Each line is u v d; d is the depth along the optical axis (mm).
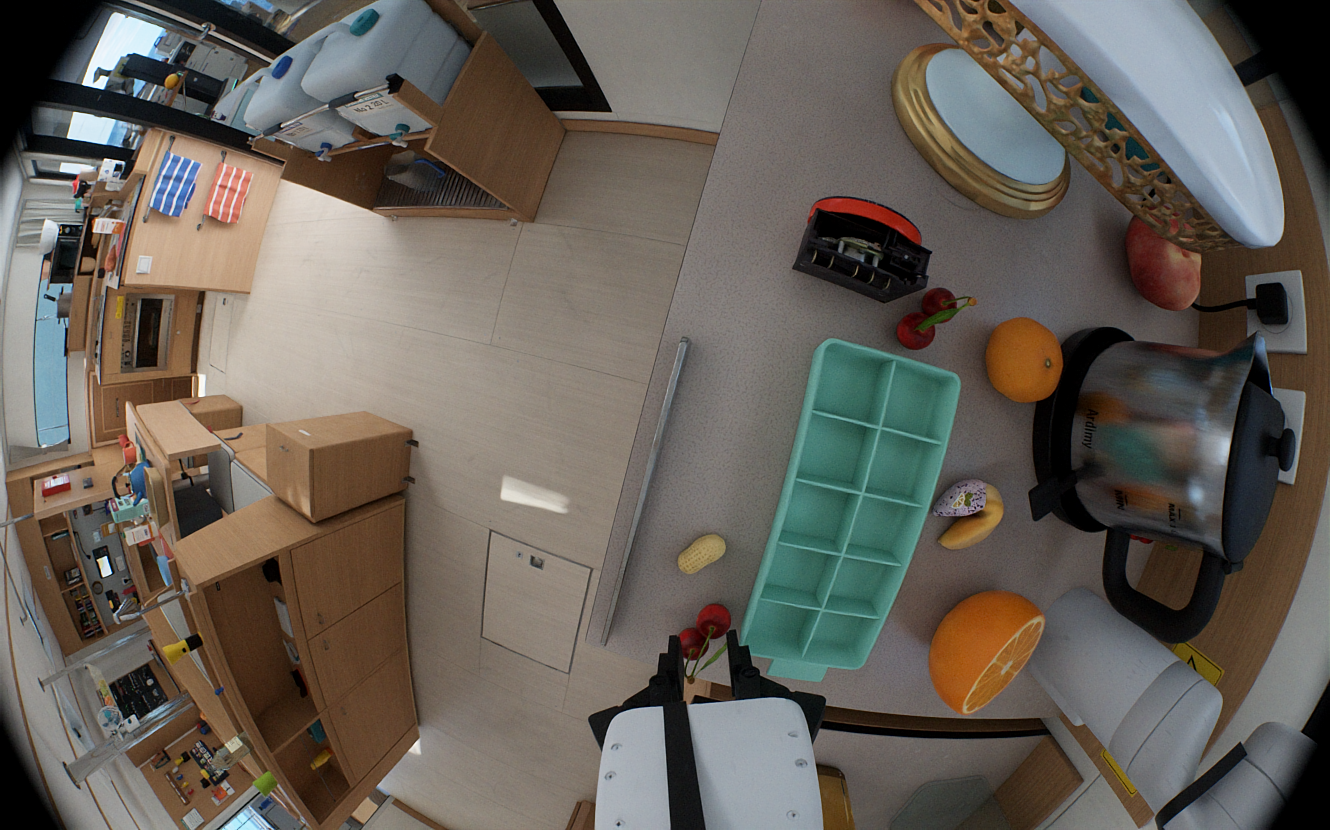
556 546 1314
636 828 109
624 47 639
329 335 1364
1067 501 222
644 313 1152
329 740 951
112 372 907
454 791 1776
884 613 244
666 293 1133
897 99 202
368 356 1337
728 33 538
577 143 1093
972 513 233
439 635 1492
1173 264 124
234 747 542
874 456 255
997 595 215
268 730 717
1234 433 63
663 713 178
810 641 280
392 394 1340
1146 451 128
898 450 252
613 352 1184
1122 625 166
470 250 1205
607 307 1166
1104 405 164
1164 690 93
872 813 310
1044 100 118
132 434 861
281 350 1440
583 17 537
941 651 220
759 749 144
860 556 245
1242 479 57
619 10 510
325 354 1381
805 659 259
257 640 794
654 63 689
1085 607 211
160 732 903
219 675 525
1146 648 131
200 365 1663
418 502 1390
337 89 454
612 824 113
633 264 1134
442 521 1382
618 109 930
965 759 282
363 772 1128
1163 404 115
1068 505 220
